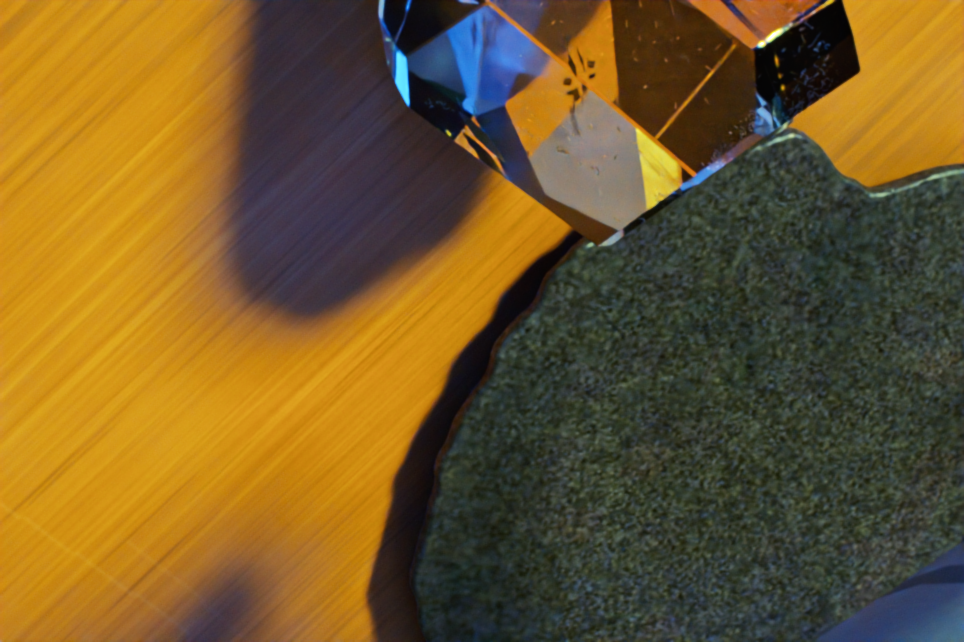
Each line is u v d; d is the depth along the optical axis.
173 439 0.285
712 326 0.294
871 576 0.320
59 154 0.264
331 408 0.290
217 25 0.263
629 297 0.289
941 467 0.316
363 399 0.291
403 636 0.308
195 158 0.270
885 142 0.299
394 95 0.274
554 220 0.288
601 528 0.303
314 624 0.303
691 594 0.312
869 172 0.300
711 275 0.291
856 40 0.291
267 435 0.289
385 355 0.289
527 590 0.303
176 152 0.269
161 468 0.286
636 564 0.307
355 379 0.289
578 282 0.285
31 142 0.262
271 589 0.298
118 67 0.262
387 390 0.291
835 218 0.293
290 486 0.293
